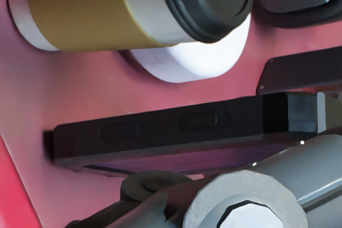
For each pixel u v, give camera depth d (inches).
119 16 13.98
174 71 18.34
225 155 15.23
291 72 23.18
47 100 16.24
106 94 17.80
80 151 15.49
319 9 22.41
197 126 14.13
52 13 14.71
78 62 17.07
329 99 13.61
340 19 22.59
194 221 4.69
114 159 15.30
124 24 14.08
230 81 22.28
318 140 5.49
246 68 23.06
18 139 15.53
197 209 4.71
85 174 17.09
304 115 13.29
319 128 13.40
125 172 17.18
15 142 15.46
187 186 5.03
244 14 14.42
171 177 6.76
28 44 15.87
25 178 15.63
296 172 5.20
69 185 16.66
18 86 15.59
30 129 15.81
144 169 16.97
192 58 18.03
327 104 13.54
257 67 23.61
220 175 4.79
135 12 13.82
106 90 17.80
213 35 14.09
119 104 18.16
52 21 14.83
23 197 15.57
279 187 4.97
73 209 16.73
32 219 15.74
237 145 13.93
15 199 15.39
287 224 4.97
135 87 18.68
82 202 16.97
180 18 13.49
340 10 22.10
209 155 15.22
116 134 15.07
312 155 5.31
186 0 13.28
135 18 13.93
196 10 13.41
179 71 18.31
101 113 17.62
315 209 5.14
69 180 16.67
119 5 13.81
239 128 13.70
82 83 17.15
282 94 13.31
